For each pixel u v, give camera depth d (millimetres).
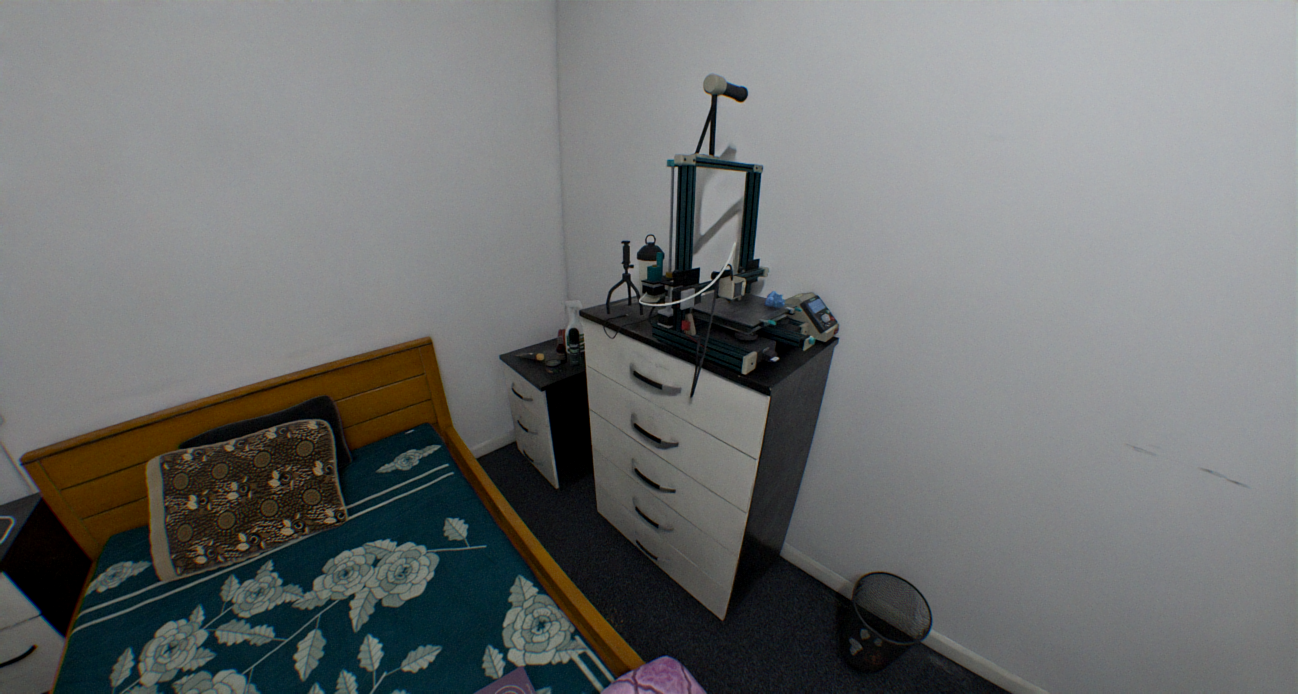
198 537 794
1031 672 802
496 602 886
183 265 925
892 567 1106
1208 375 468
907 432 988
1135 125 481
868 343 1014
